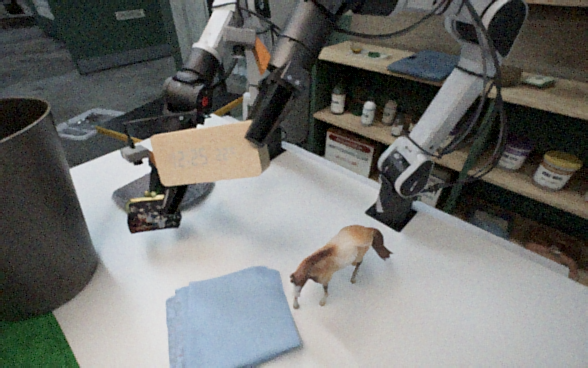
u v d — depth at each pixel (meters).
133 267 0.555
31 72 4.236
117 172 0.803
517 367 0.420
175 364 0.405
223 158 0.372
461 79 0.483
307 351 0.437
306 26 0.340
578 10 1.200
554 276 0.540
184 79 0.500
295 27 0.341
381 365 0.422
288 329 0.438
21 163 0.373
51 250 0.440
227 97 1.796
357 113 1.901
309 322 0.471
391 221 0.635
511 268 0.554
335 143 2.018
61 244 0.454
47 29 6.056
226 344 0.425
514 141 1.354
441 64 1.406
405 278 0.537
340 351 0.437
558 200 1.236
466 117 1.704
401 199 0.596
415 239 0.611
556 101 1.114
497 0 0.395
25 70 4.312
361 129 1.751
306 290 0.517
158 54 4.803
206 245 0.598
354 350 0.438
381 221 0.647
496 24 0.396
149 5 4.412
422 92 1.807
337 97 1.834
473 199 1.845
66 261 0.470
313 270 0.404
